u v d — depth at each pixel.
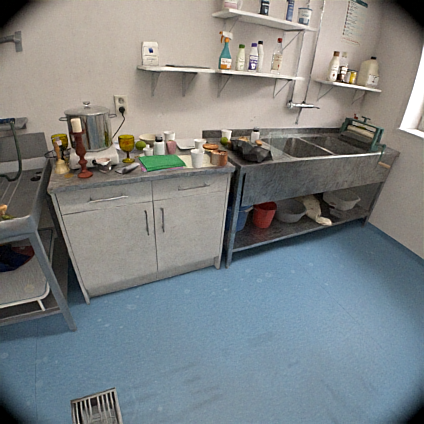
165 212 1.482
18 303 1.185
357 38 2.028
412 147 2.101
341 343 1.495
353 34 1.989
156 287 1.790
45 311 1.287
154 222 1.489
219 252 1.882
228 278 1.915
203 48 1.600
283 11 1.661
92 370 1.255
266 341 1.492
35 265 1.423
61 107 1.436
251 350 1.437
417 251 2.214
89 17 1.244
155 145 1.487
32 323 1.438
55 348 1.328
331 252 2.274
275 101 2.050
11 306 1.271
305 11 1.523
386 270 2.102
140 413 1.105
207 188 1.518
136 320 1.550
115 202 1.313
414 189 2.156
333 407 1.168
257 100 1.977
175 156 1.501
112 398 1.230
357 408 1.157
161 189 1.388
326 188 1.970
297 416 1.134
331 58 2.041
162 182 1.368
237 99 1.902
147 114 1.686
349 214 2.503
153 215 1.481
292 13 1.553
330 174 1.898
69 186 1.127
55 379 1.182
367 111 2.439
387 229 2.480
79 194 1.207
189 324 1.558
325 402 1.192
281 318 1.641
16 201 1.184
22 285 1.287
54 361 1.263
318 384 1.275
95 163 1.260
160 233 1.549
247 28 1.637
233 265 2.040
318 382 1.285
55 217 1.736
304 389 1.252
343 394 1.225
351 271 2.071
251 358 1.395
